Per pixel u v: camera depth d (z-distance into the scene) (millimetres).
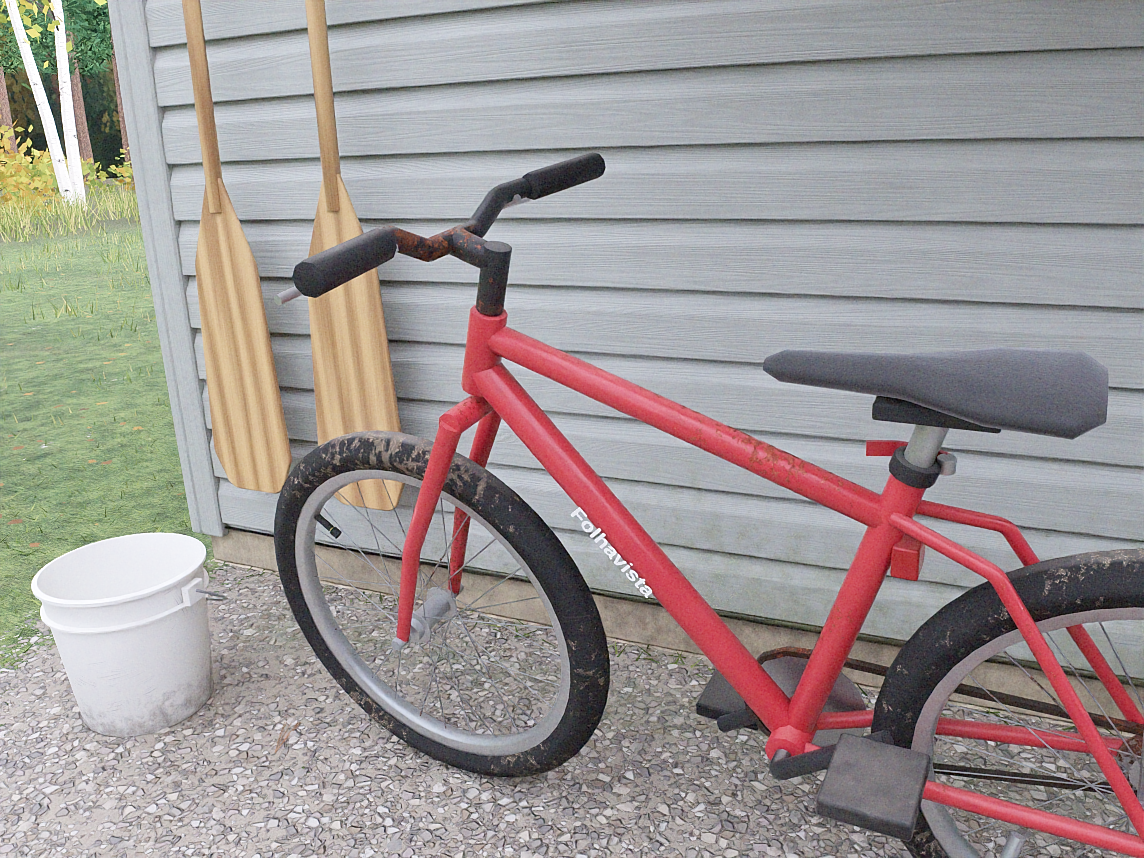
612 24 1259
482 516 1017
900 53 1126
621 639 1577
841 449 1313
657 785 1213
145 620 1287
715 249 1294
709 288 1314
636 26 1247
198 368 1769
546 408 1480
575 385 884
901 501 771
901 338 1227
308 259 681
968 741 1274
